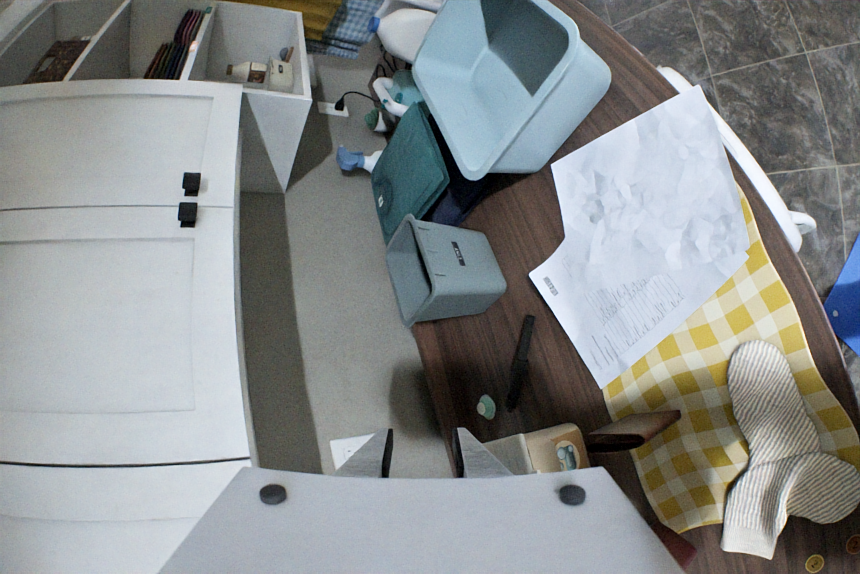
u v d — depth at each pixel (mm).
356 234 1043
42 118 429
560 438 497
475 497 74
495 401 712
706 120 342
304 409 749
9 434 242
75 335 342
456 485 79
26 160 387
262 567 51
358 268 988
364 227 1068
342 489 77
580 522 62
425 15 793
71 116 462
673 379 403
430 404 881
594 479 76
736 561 280
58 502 244
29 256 343
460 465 134
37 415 272
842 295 653
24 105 417
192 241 476
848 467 183
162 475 320
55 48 542
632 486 441
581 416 534
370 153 1250
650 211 429
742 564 271
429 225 664
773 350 285
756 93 847
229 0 918
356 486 78
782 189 829
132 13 765
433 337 865
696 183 367
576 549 54
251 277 841
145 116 537
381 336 917
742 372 318
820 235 722
